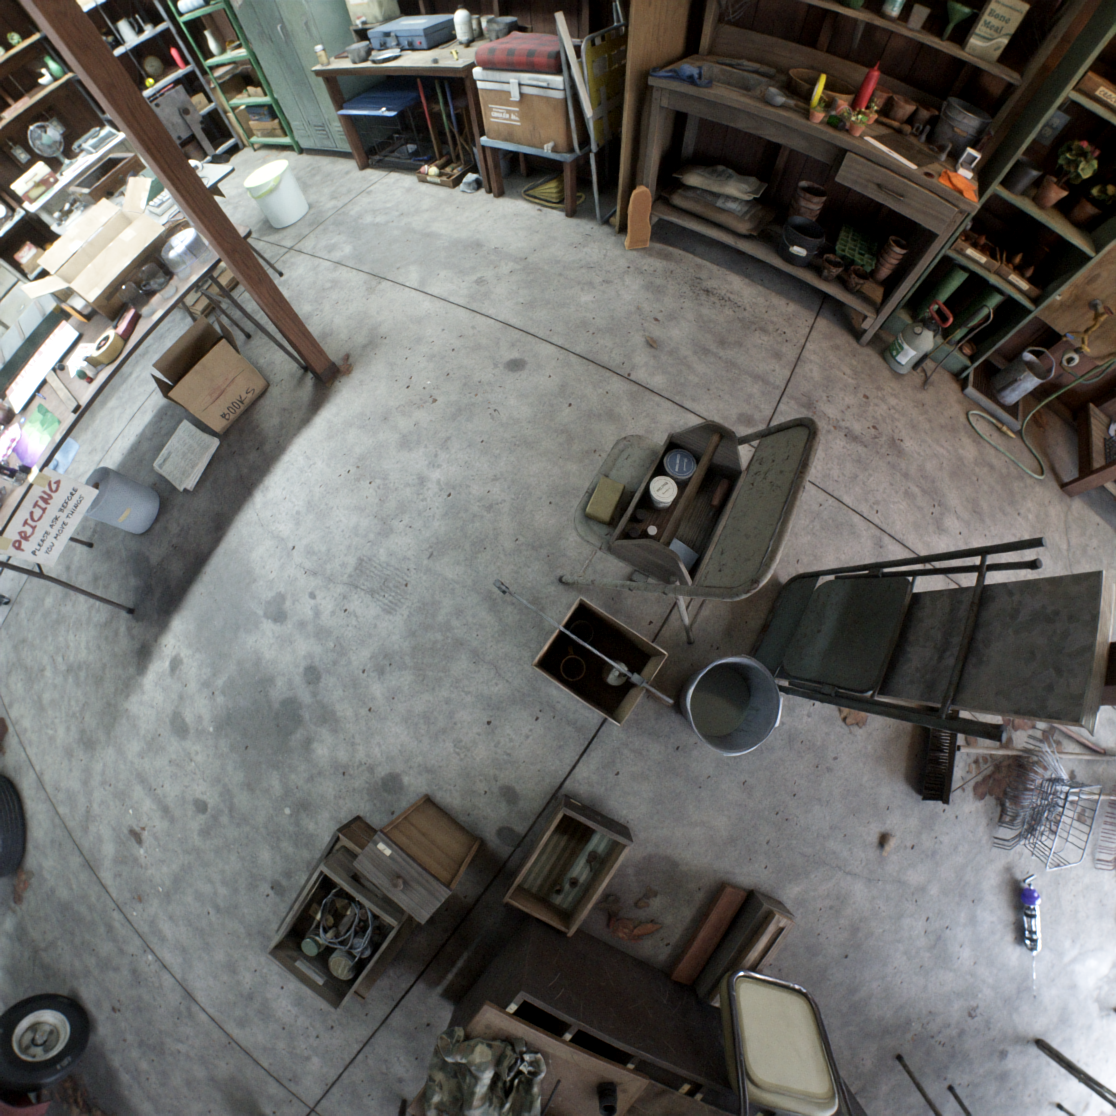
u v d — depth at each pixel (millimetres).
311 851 1210
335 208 2286
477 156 2092
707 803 1237
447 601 1470
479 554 1515
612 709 1339
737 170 1853
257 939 1092
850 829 1167
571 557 1500
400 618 1457
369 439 1679
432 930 1127
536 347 1780
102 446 1803
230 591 1508
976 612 693
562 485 1580
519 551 1513
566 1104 610
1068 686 444
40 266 2080
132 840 1188
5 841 1049
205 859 1182
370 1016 1012
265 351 1890
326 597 1488
